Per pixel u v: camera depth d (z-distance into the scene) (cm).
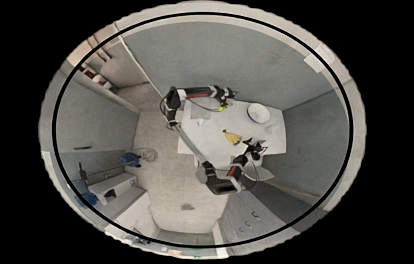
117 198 55.2
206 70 42.6
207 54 28.7
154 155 133.6
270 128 65.7
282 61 20.5
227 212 90.3
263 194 59.3
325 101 24.4
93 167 53.8
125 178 96.6
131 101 156.1
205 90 33.9
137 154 132.2
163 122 148.1
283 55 15.8
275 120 79.3
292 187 44.5
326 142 26.5
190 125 73.5
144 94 161.0
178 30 11.0
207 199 117.9
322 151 29.0
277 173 77.4
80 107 31.2
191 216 102.1
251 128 75.5
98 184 44.8
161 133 143.5
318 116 36.2
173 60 32.9
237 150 70.4
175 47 22.8
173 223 88.5
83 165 37.3
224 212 100.0
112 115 83.0
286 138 79.1
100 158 72.3
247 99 75.9
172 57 30.3
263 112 75.2
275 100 66.0
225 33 12.8
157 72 42.6
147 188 116.6
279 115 81.3
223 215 96.0
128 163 101.5
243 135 73.6
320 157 29.3
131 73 118.7
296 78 28.1
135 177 116.7
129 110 117.0
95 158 62.7
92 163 54.5
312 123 44.0
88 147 45.3
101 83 100.3
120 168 111.6
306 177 35.3
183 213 104.1
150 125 145.8
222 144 71.1
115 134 92.5
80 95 25.8
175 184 123.7
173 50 24.8
